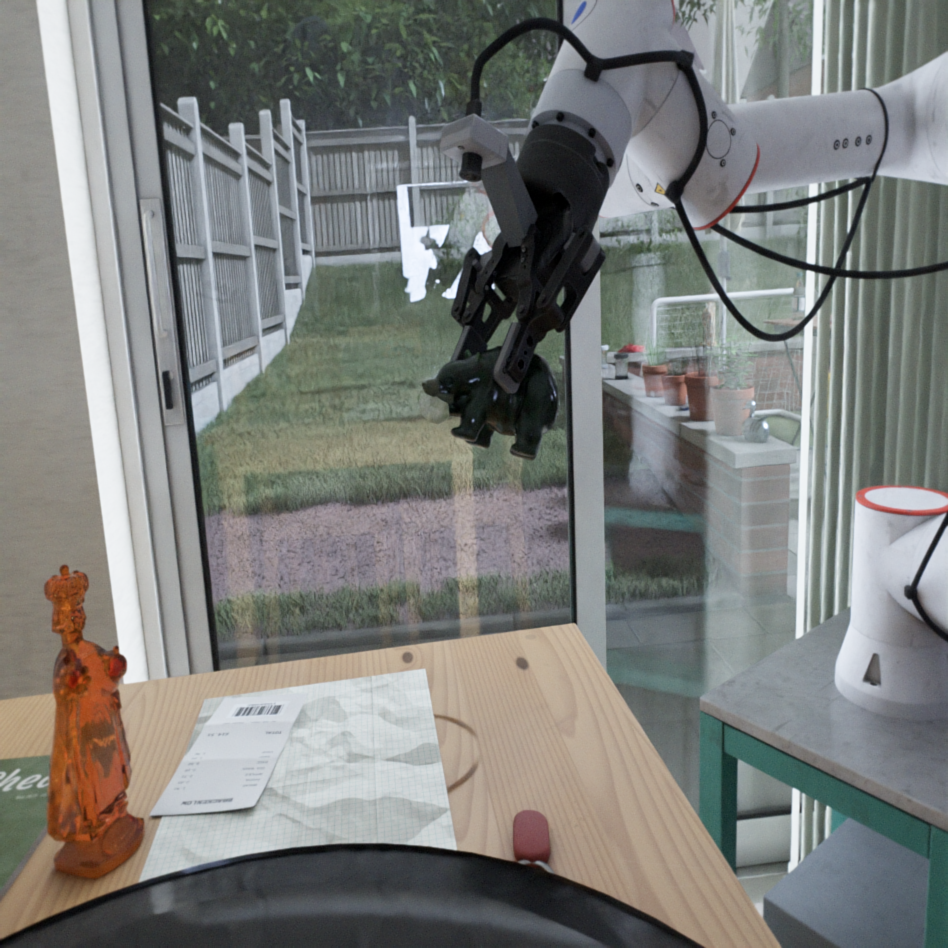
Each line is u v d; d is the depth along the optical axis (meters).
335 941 0.359
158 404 1.345
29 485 1.233
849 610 1.259
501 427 0.574
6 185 1.157
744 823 1.631
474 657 0.768
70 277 1.186
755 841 1.640
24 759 0.638
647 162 0.670
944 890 0.811
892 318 1.313
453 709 0.679
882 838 1.184
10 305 1.186
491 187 0.579
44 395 1.212
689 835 0.511
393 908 0.369
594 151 0.591
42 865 0.525
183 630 1.415
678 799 0.546
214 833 0.543
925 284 1.297
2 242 1.170
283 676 0.757
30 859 0.532
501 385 0.556
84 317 1.223
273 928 0.365
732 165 0.662
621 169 0.731
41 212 1.167
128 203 1.288
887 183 1.259
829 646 1.151
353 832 0.535
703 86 0.648
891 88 0.865
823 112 0.818
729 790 1.046
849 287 1.315
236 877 0.390
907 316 1.315
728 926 0.440
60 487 1.237
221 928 0.366
